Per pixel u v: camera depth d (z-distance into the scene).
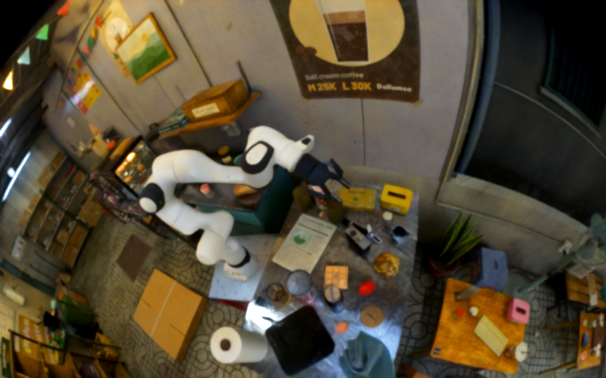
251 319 0.899
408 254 0.848
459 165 1.550
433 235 1.413
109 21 0.362
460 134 0.671
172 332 1.675
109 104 1.123
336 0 0.384
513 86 0.657
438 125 0.708
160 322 1.757
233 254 0.964
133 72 0.801
